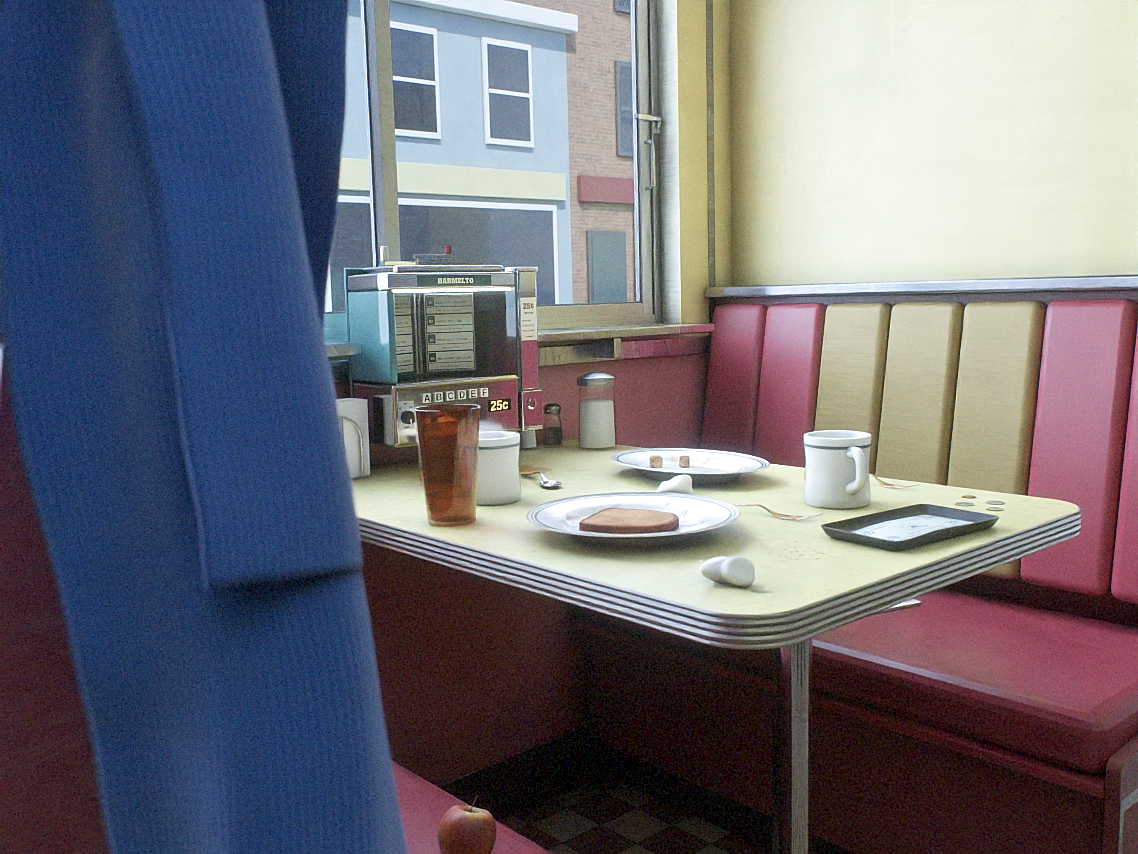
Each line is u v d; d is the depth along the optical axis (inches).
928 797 65.68
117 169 16.10
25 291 16.36
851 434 57.61
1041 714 58.31
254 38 16.43
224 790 16.18
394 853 17.70
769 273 94.61
